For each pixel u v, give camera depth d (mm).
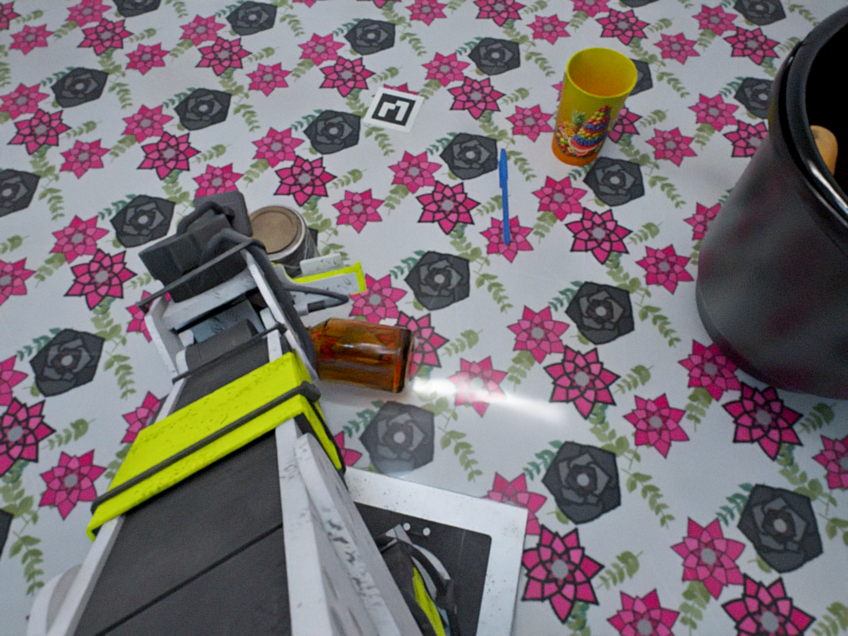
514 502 529
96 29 818
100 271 641
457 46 798
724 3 834
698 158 707
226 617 93
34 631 112
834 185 337
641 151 713
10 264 646
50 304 623
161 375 586
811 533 516
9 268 644
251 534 117
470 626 462
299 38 807
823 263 376
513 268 640
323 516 119
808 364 461
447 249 651
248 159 711
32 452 553
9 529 522
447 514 514
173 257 332
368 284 632
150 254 338
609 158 708
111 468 545
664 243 653
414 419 564
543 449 551
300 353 312
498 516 513
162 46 802
